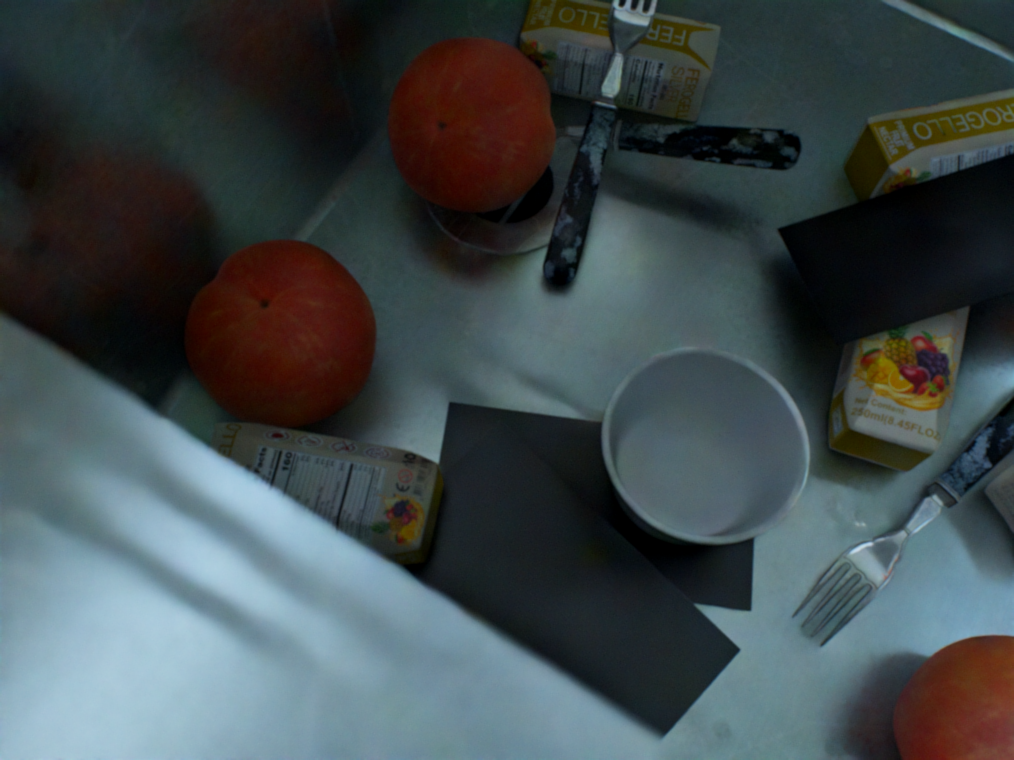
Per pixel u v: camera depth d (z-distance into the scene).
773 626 0.418
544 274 0.472
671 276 0.482
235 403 0.399
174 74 0.341
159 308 0.411
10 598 0.125
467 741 0.119
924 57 0.536
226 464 0.132
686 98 0.493
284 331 0.387
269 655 0.123
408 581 0.127
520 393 0.458
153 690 0.121
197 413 0.452
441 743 0.119
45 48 0.284
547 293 0.478
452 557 0.426
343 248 0.486
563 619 0.414
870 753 0.399
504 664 0.123
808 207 0.499
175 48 0.334
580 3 0.488
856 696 0.408
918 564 0.429
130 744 0.119
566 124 0.516
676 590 0.420
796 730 0.402
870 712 0.405
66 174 0.319
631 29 0.479
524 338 0.468
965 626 0.419
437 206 0.494
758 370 0.399
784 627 0.418
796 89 0.527
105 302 0.375
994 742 0.329
